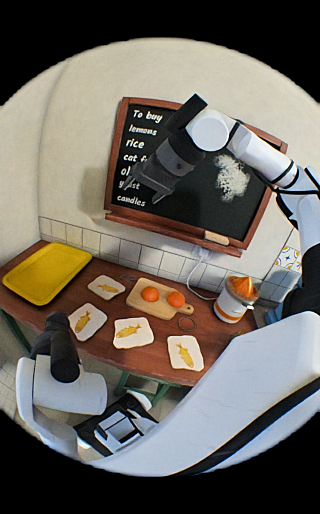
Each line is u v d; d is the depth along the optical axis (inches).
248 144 10.10
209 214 24.46
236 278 26.29
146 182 15.25
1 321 23.49
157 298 25.58
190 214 24.98
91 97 17.75
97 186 25.40
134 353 18.29
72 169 24.37
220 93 15.56
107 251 31.06
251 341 3.99
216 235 24.50
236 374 3.07
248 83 13.36
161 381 24.95
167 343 20.47
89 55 11.42
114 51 11.64
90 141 21.72
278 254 25.84
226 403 2.37
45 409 26.65
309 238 8.47
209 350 20.61
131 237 29.10
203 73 14.06
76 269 26.76
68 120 19.96
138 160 22.12
